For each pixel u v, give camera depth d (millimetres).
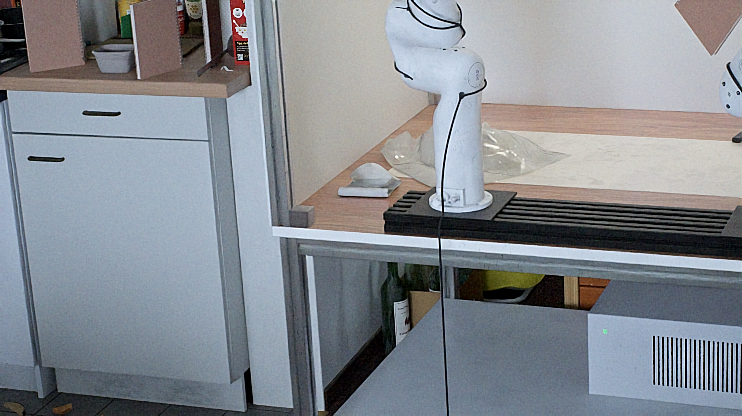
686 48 3990
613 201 3426
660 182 3523
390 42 3238
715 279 3107
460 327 4188
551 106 4157
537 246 3202
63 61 4230
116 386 4456
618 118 4017
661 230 3121
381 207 3478
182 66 4155
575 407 3711
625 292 3818
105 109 4126
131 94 4068
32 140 4228
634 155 3718
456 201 3268
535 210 3280
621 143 3812
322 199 3553
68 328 4375
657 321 3657
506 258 3245
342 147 3729
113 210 4210
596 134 3898
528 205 3317
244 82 4063
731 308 3691
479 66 3210
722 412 3644
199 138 4059
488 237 3247
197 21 4521
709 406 3676
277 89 3303
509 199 3331
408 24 3178
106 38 4485
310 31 3526
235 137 4149
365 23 3809
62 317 4370
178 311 4238
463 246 3260
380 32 3899
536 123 4018
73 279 4320
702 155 3688
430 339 4126
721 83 2987
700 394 3674
